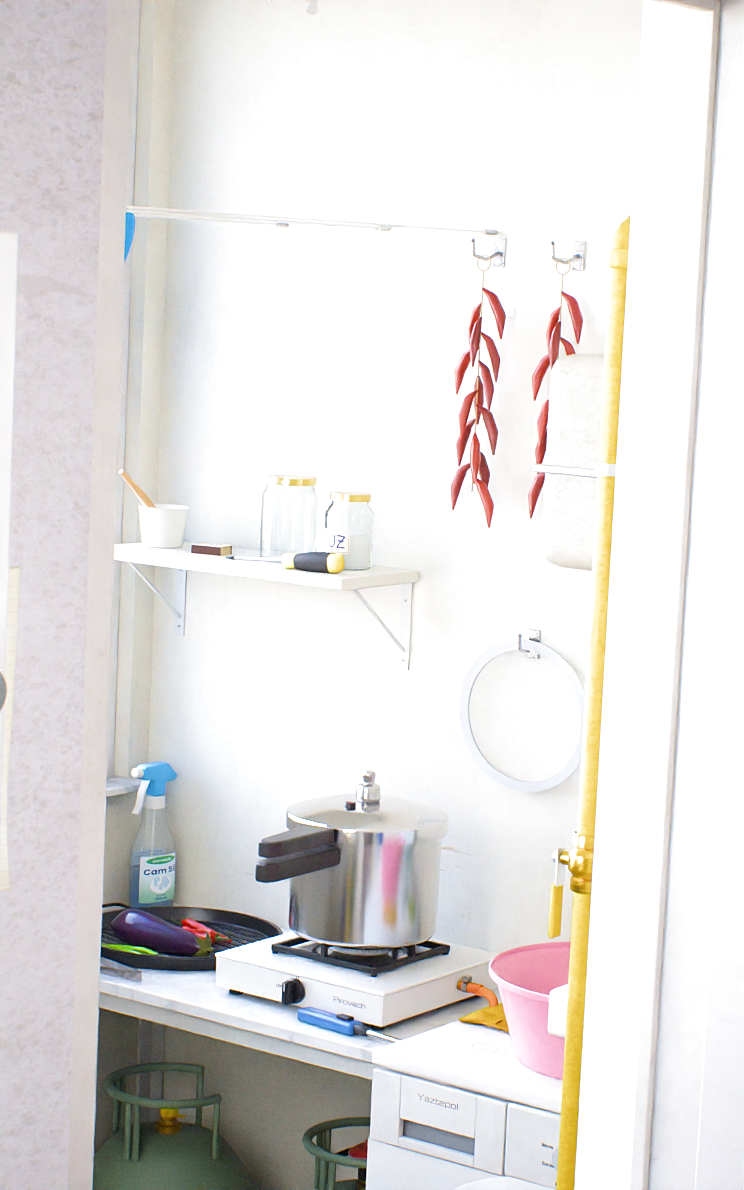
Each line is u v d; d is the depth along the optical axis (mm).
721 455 2413
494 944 4125
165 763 4430
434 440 4123
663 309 2506
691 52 2469
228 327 4348
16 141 1571
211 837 4449
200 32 4337
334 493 4107
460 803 4144
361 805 3927
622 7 3871
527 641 4022
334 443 4237
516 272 4012
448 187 4073
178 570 4445
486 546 4080
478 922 4140
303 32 4215
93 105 1621
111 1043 4525
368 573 4083
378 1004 3784
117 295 1701
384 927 3876
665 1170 2503
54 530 1634
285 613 4321
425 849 3898
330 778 4291
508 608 4065
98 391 1697
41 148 1588
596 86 3907
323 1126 4068
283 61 4242
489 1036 3629
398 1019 3816
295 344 4269
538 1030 3441
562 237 3960
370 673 4229
